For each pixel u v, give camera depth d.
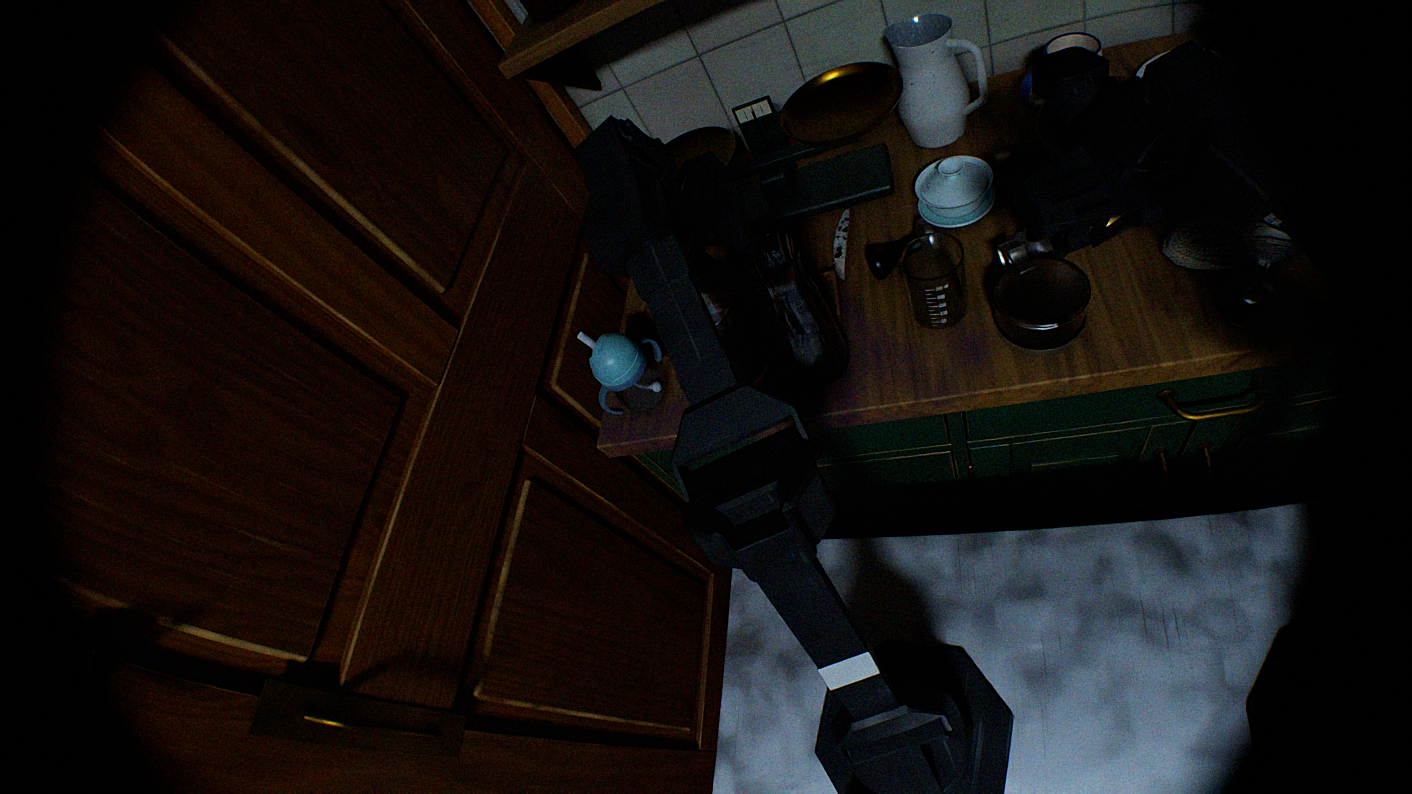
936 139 0.827
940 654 0.628
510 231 0.880
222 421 0.482
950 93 0.767
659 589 1.133
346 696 0.538
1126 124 0.342
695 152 0.907
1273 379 0.572
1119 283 0.612
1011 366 0.626
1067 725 0.544
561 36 0.706
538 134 0.980
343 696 0.535
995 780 0.542
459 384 0.745
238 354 0.503
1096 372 0.579
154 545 0.415
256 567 0.490
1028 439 0.744
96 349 0.392
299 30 0.586
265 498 0.508
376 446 0.627
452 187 0.786
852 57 0.903
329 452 0.575
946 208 0.729
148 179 0.443
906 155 0.865
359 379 0.619
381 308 0.653
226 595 0.461
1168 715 0.503
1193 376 0.557
